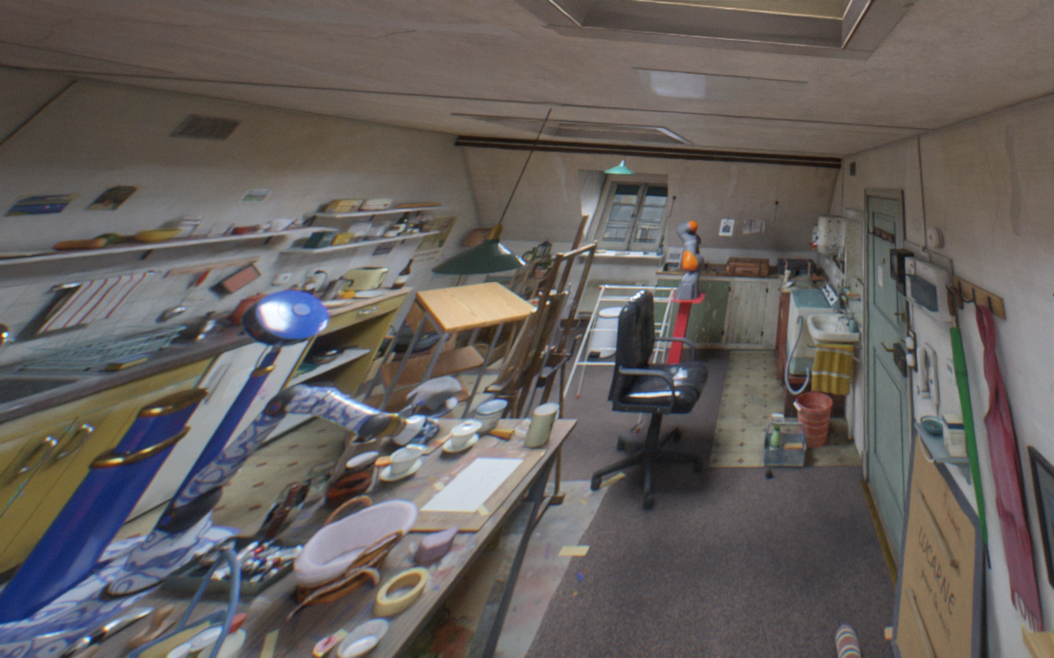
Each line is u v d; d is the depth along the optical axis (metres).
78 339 1.870
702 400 3.074
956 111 1.557
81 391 1.616
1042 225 1.186
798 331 3.169
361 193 3.207
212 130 2.294
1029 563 1.041
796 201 4.717
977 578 1.220
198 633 0.844
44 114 1.757
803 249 5.039
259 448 2.315
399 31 0.960
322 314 1.627
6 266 1.721
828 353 2.712
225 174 2.381
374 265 3.397
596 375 3.367
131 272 2.065
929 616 1.358
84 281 1.923
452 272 1.396
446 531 1.167
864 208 3.146
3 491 1.482
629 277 4.700
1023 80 1.090
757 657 1.433
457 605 1.369
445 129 3.550
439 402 1.647
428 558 1.109
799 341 3.136
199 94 2.196
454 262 1.440
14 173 1.710
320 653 0.874
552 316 2.239
